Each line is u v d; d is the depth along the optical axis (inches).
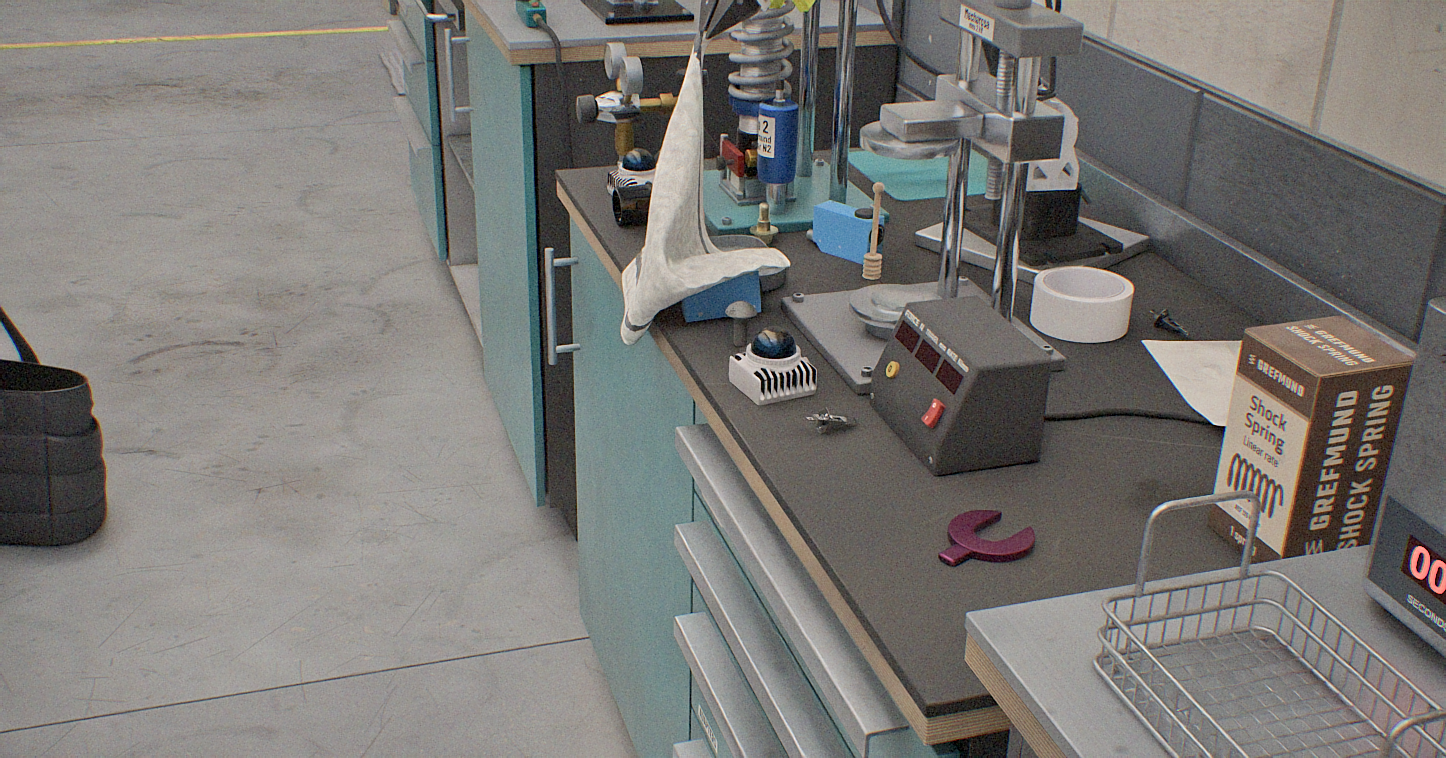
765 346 55.96
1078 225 71.32
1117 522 48.94
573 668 93.62
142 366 131.19
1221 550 47.52
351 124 198.20
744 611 56.13
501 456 117.90
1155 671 34.80
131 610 98.28
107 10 255.80
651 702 76.05
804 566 50.68
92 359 132.26
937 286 63.98
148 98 207.48
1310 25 60.34
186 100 206.95
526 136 92.80
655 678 74.53
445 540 106.70
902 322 54.76
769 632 54.96
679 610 68.18
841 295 64.30
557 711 89.81
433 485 113.63
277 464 116.06
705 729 66.13
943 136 56.88
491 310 114.19
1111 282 63.37
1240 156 65.53
